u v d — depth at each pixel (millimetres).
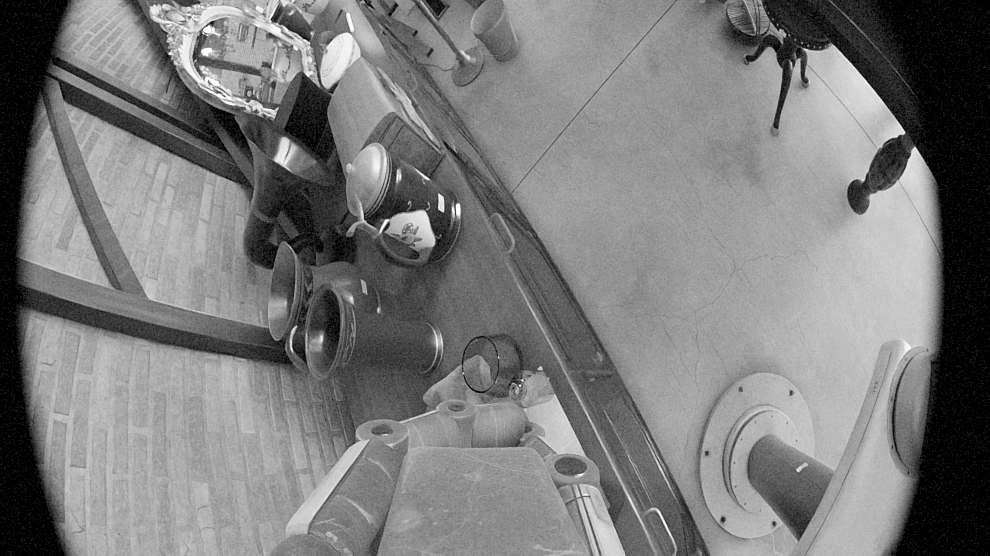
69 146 302
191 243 637
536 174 1653
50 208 256
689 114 1231
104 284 365
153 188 570
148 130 575
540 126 1685
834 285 762
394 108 572
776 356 895
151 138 595
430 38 2421
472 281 597
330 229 813
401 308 689
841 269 745
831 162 794
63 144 284
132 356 385
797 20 576
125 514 251
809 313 826
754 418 823
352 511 55
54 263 251
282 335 523
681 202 1218
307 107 725
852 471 242
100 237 356
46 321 212
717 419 971
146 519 283
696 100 1215
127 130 524
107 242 371
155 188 577
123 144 503
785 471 533
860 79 668
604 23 1549
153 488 322
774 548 739
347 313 417
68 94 312
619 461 547
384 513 64
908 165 500
